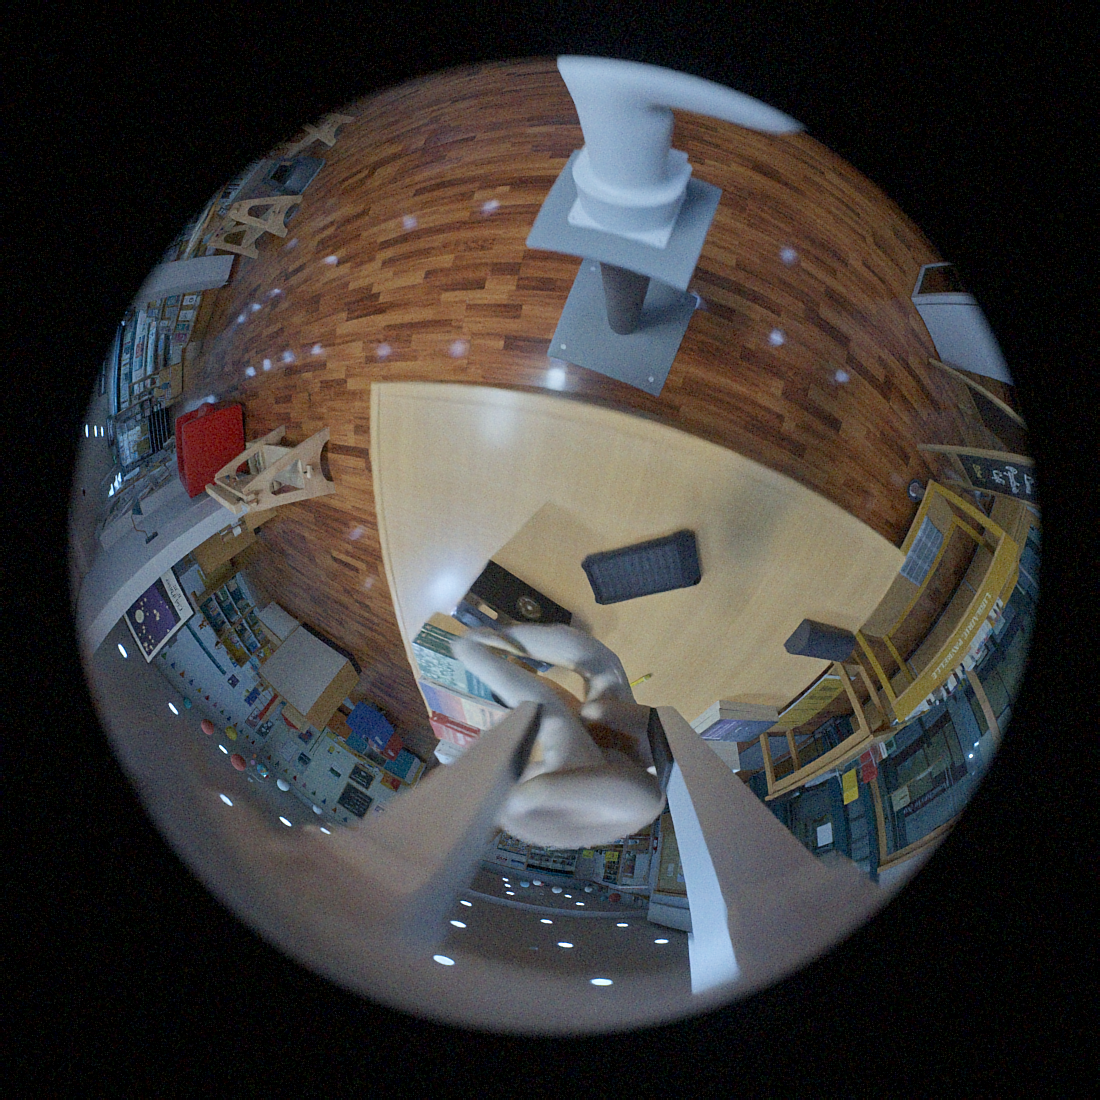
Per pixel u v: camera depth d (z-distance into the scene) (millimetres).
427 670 493
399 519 386
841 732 1462
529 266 711
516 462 308
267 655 3776
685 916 1329
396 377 1023
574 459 293
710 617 356
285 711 1736
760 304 589
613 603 360
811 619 318
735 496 270
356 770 4129
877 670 652
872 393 554
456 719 623
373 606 1925
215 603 2452
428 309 844
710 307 664
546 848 5459
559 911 2331
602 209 154
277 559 2144
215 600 2562
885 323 328
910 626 945
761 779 2351
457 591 431
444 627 490
